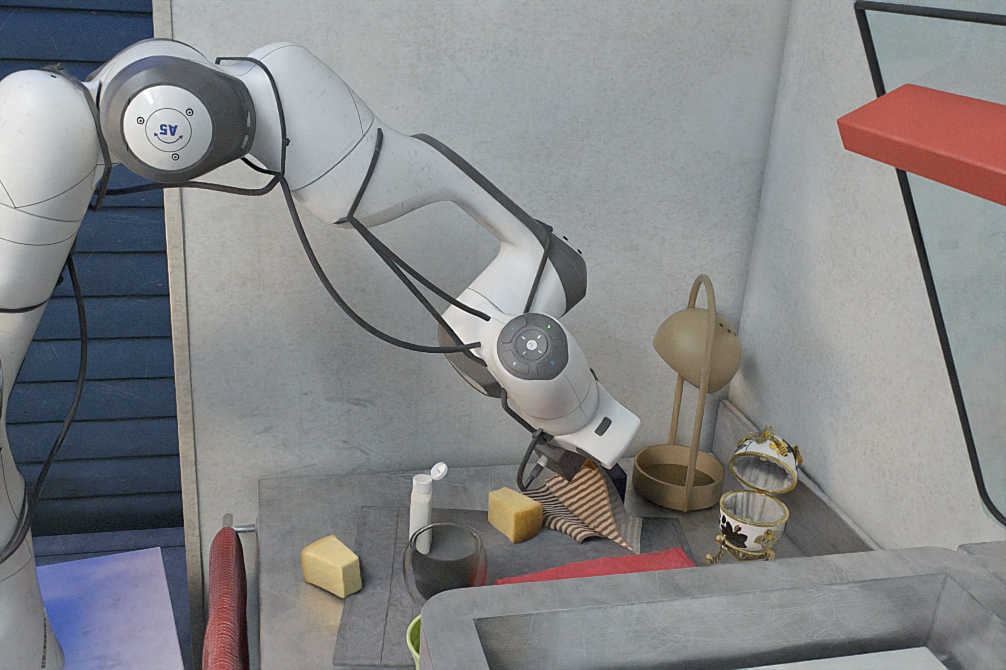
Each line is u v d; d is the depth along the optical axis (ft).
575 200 4.356
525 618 2.263
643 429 4.885
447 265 4.327
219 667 3.355
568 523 4.147
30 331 3.066
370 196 2.995
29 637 3.235
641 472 4.508
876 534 3.767
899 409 3.612
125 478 9.028
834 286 3.998
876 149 1.830
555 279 3.384
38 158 2.663
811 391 4.186
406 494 4.429
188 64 2.618
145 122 2.540
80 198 2.803
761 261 4.571
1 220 2.682
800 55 4.198
